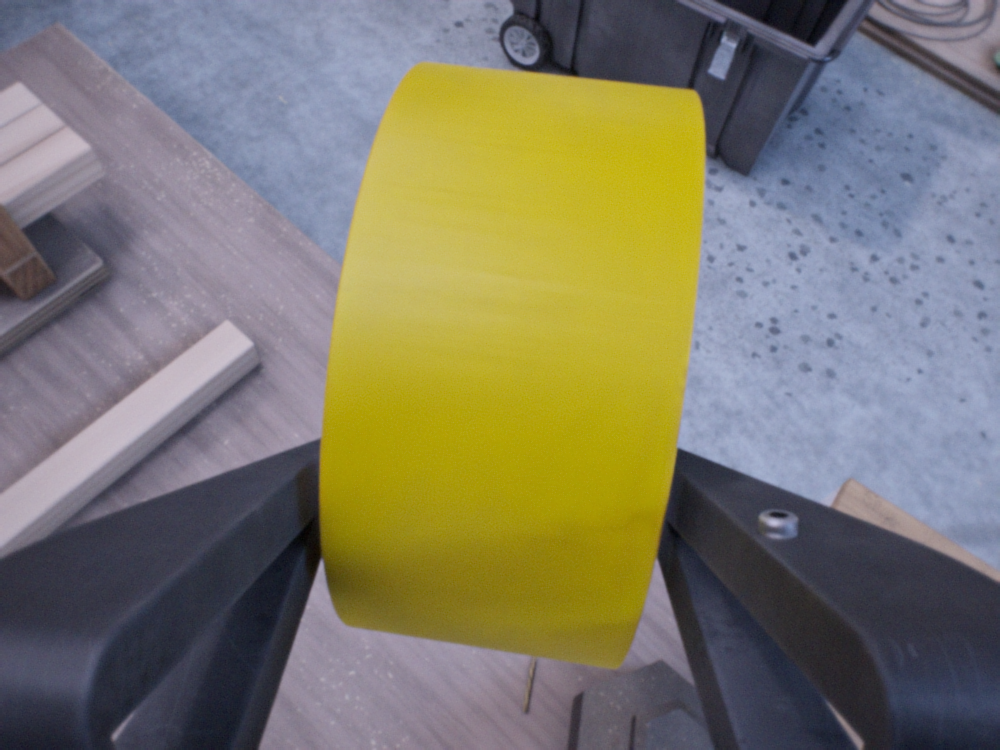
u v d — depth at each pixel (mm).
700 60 1490
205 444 498
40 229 538
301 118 1610
